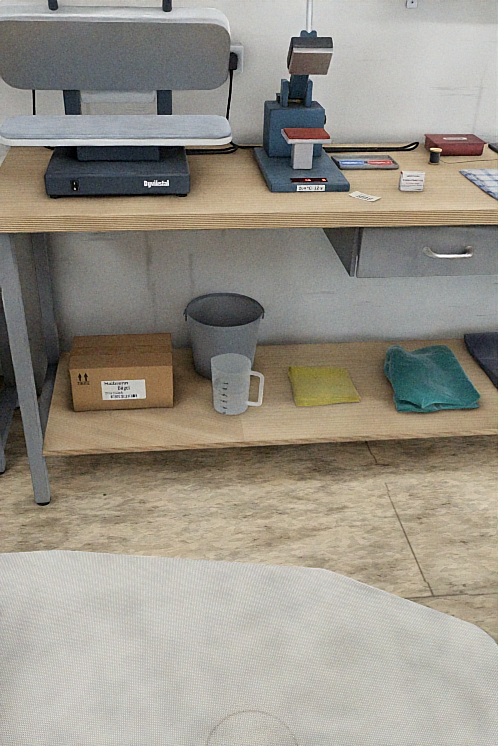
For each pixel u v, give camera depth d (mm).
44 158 2024
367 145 2224
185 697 620
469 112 2241
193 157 2068
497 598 1878
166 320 2502
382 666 651
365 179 1933
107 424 2134
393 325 2614
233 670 644
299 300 2518
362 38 2095
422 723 606
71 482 2218
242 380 2129
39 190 1792
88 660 649
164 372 2145
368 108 2201
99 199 1747
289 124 1963
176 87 1874
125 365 2127
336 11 2050
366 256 1820
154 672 640
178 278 2425
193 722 601
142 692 623
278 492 2203
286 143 1989
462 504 2178
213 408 2217
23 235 2290
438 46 2129
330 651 663
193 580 730
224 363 2300
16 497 2156
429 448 2405
